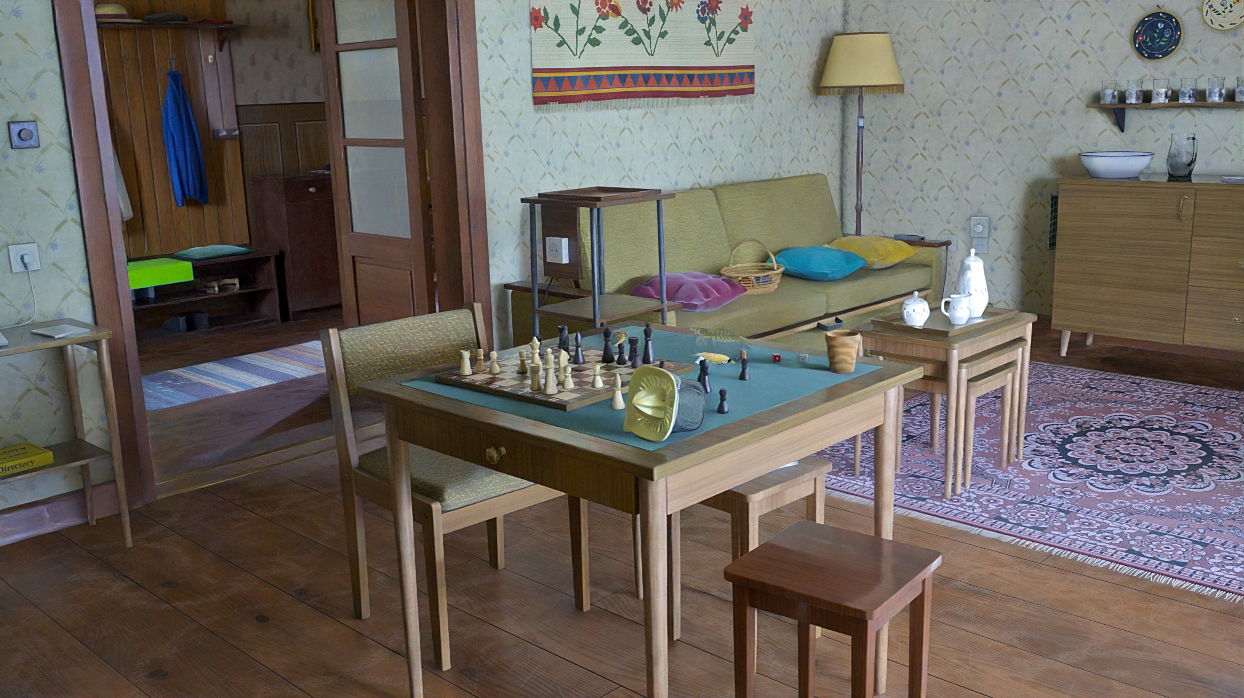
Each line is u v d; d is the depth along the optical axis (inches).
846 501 144.67
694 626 112.44
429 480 104.46
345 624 115.25
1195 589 116.85
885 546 86.14
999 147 233.28
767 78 236.11
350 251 206.75
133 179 253.81
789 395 85.39
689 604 117.26
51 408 141.65
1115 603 114.47
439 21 177.82
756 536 100.23
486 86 183.74
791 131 244.59
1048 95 224.29
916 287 213.89
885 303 207.58
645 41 208.49
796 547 86.48
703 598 118.54
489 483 104.91
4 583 127.86
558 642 110.07
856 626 77.29
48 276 139.28
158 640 113.10
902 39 244.08
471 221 184.64
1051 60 222.64
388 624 114.95
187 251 259.23
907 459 159.23
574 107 198.20
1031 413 179.09
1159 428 169.50
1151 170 213.30
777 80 238.63
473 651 108.82
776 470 103.87
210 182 266.78
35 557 134.98
